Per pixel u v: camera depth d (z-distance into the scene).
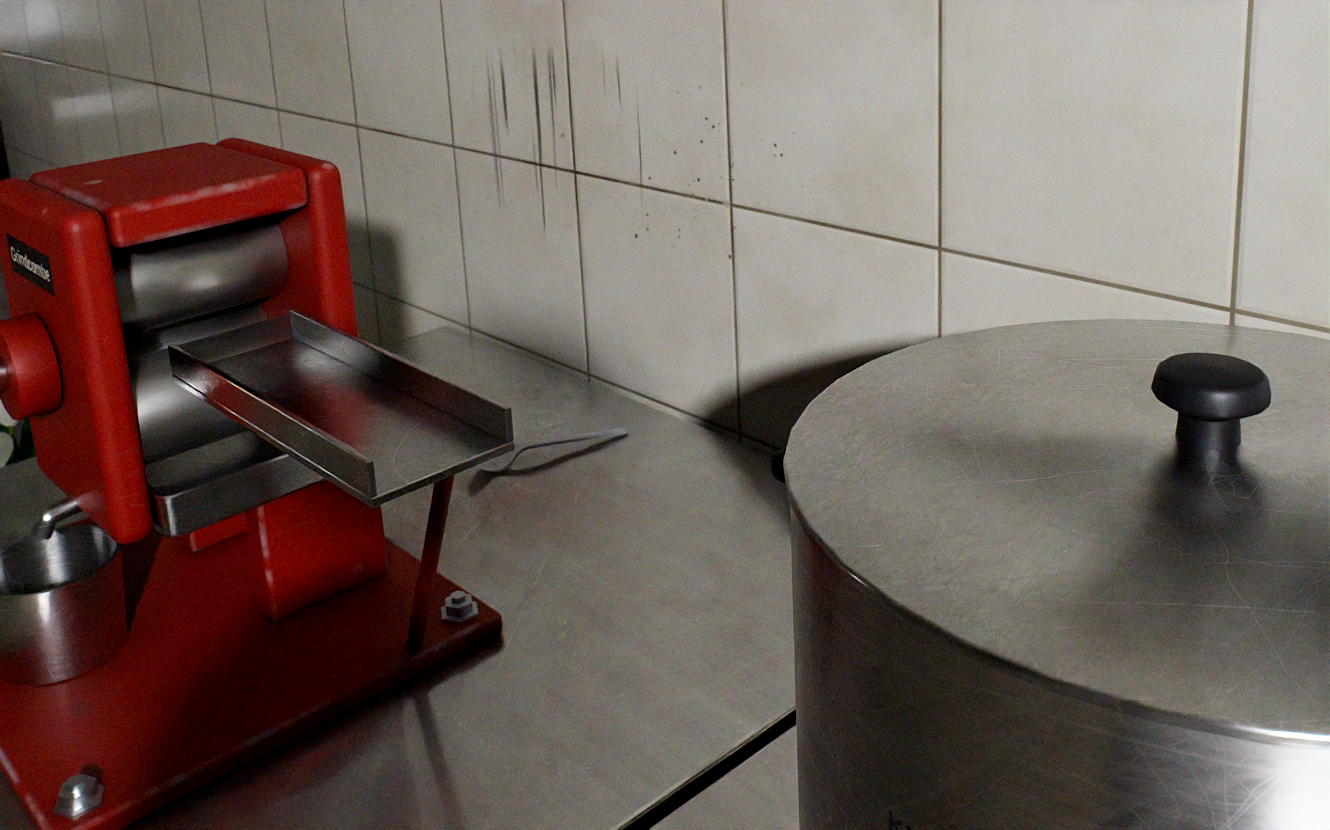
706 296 1.062
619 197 1.122
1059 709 0.343
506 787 0.662
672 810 0.655
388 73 1.379
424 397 0.665
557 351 1.242
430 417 0.647
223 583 0.848
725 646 0.772
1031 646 0.352
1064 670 0.342
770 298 1.005
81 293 0.688
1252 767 0.321
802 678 0.460
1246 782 0.323
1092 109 0.765
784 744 0.683
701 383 1.089
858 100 0.899
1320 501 0.406
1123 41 0.742
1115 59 0.748
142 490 0.727
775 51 0.949
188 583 0.851
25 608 0.731
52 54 2.235
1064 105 0.779
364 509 0.829
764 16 0.950
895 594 0.382
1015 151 0.811
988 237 0.840
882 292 0.917
